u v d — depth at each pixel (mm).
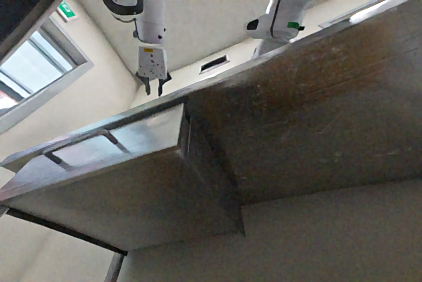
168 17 1807
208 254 582
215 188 368
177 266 595
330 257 471
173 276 580
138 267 646
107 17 1813
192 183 334
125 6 509
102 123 399
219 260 558
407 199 497
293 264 487
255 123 385
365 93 340
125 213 414
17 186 361
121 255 637
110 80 1763
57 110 1186
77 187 338
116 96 1770
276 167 490
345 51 290
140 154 271
